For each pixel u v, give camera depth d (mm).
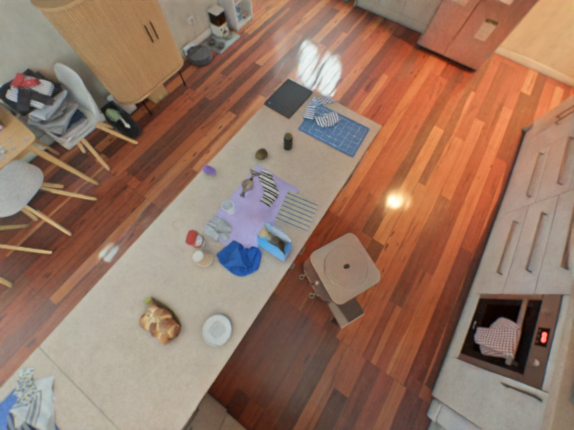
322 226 2274
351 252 1487
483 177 2520
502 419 1233
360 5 3522
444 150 2632
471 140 2694
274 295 2039
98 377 1049
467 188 2466
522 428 1131
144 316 1101
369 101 2863
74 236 2177
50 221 2016
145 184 2387
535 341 1306
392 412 1759
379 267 2147
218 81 2918
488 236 2281
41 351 1078
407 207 2369
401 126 2738
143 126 2645
